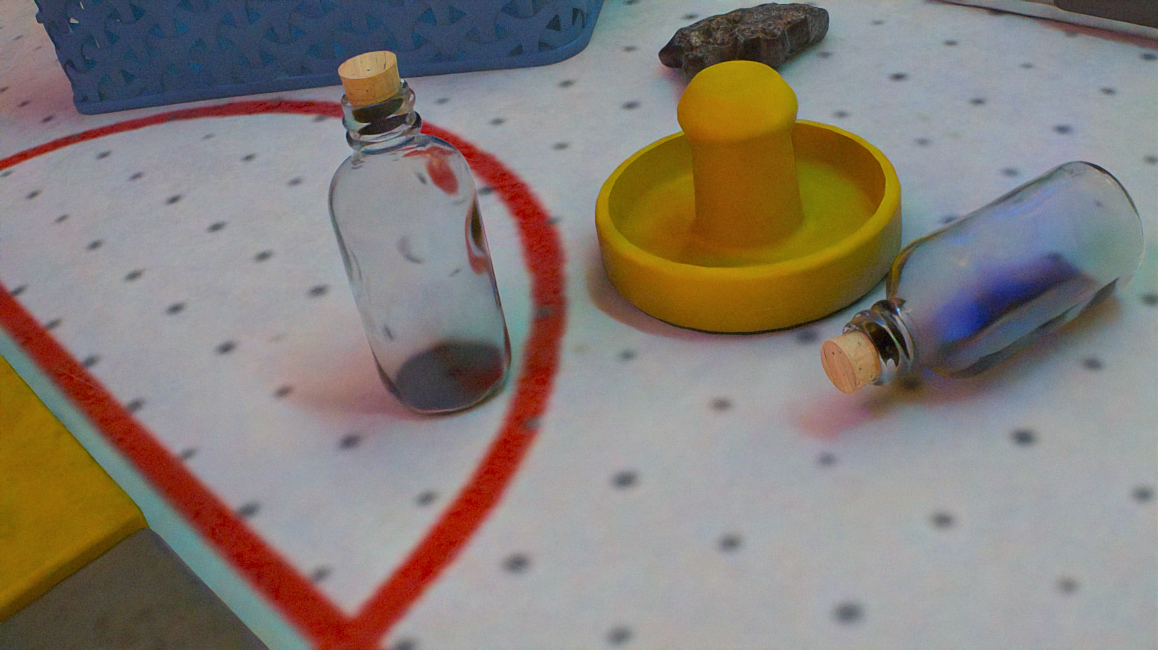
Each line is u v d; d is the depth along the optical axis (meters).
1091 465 0.320
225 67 0.577
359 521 0.348
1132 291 0.373
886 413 0.349
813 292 0.376
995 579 0.297
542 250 0.439
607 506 0.339
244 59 0.604
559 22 0.548
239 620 0.297
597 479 0.347
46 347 0.443
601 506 0.339
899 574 0.304
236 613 0.327
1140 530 0.300
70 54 0.582
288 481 0.366
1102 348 0.355
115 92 0.593
